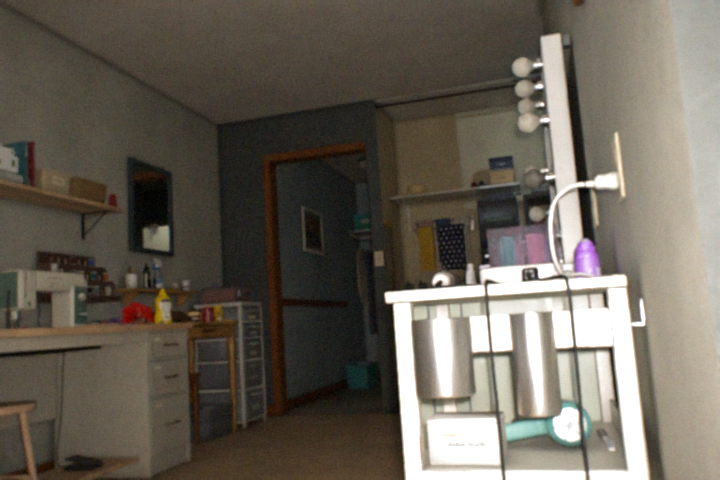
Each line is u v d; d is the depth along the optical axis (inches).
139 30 146.33
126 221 163.39
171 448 132.36
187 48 157.15
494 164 201.31
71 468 116.62
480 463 42.65
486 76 188.33
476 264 212.33
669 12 25.27
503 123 214.82
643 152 34.20
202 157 204.49
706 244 23.79
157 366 130.25
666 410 35.15
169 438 131.85
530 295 48.45
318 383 243.92
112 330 116.31
